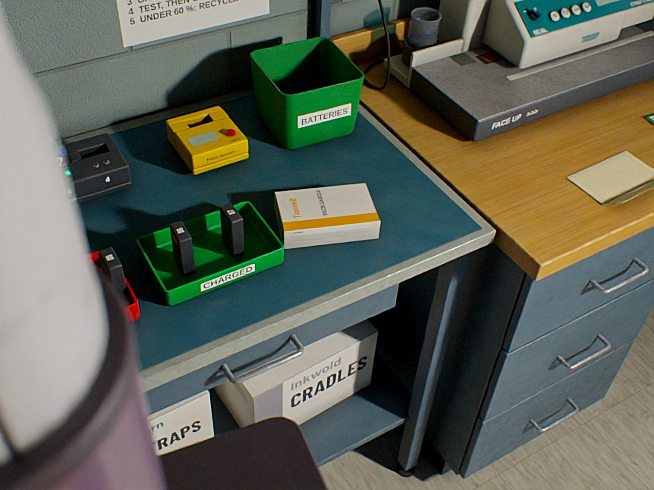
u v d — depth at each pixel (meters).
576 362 1.544
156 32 1.362
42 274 0.090
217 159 1.316
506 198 1.317
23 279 0.087
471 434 1.633
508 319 1.360
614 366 1.804
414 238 1.229
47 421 0.102
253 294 1.124
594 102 1.558
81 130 1.410
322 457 1.612
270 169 1.348
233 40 1.462
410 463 1.807
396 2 1.621
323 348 1.580
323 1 1.474
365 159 1.380
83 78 1.345
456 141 1.437
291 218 1.194
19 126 0.079
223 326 1.077
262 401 1.510
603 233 1.259
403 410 1.708
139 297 1.111
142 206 1.260
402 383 1.850
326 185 1.321
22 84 0.080
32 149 0.083
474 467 1.726
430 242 1.223
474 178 1.355
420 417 1.663
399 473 1.846
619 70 1.537
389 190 1.317
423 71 1.504
